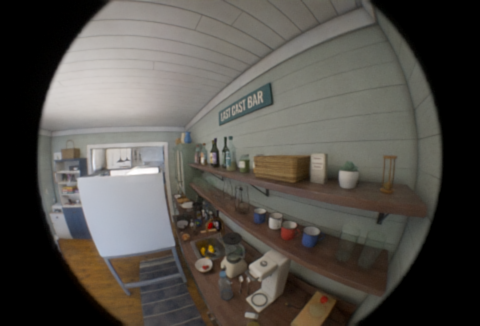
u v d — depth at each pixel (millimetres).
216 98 1586
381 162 346
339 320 221
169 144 3109
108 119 1683
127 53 534
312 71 578
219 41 663
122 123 2136
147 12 298
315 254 419
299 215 713
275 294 521
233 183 1352
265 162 644
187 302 922
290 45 636
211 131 1790
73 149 1330
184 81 1146
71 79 404
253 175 777
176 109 1951
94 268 791
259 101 943
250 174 817
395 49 165
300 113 690
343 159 503
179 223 1565
